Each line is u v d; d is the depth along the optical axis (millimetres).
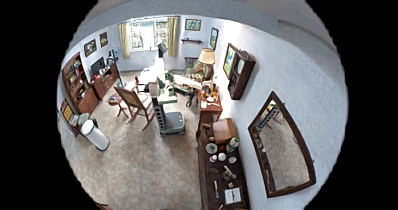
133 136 2039
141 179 1449
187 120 2572
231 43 1528
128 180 1357
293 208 243
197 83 1618
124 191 1169
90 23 332
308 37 325
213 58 2121
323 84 297
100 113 2247
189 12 522
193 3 478
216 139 1301
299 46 422
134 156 1734
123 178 1350
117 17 429
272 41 670
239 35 1242
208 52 2005
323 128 289
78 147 1304
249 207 699
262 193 643
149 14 489
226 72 1742
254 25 584
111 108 2454
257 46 890
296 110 503
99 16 341
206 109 1876
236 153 1232
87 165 1153
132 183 1341
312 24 181
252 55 998
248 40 1040
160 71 1373
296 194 310
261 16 526
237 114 1371
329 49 189
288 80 568
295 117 508
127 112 2466
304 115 438
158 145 2014
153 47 3518
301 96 465
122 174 1400
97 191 846
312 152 331
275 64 683
